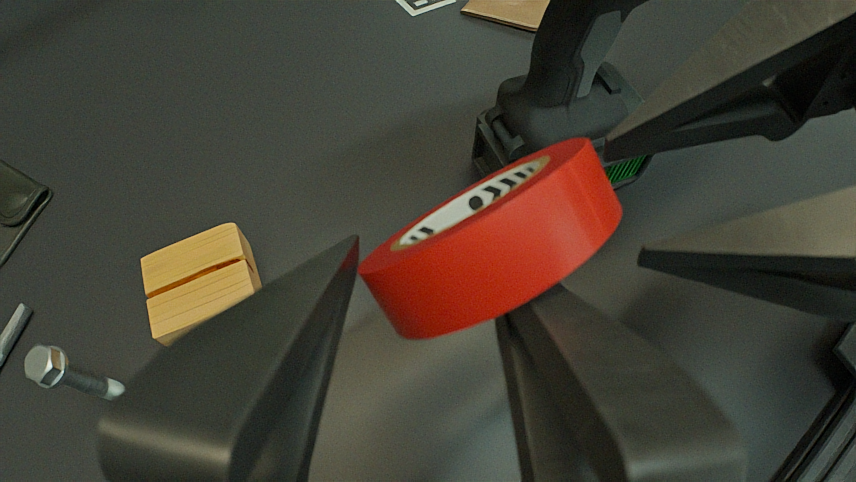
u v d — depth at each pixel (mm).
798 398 226
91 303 256
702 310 254
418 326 99
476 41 359
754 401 227
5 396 225
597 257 271
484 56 351
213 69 349
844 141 321
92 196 294
